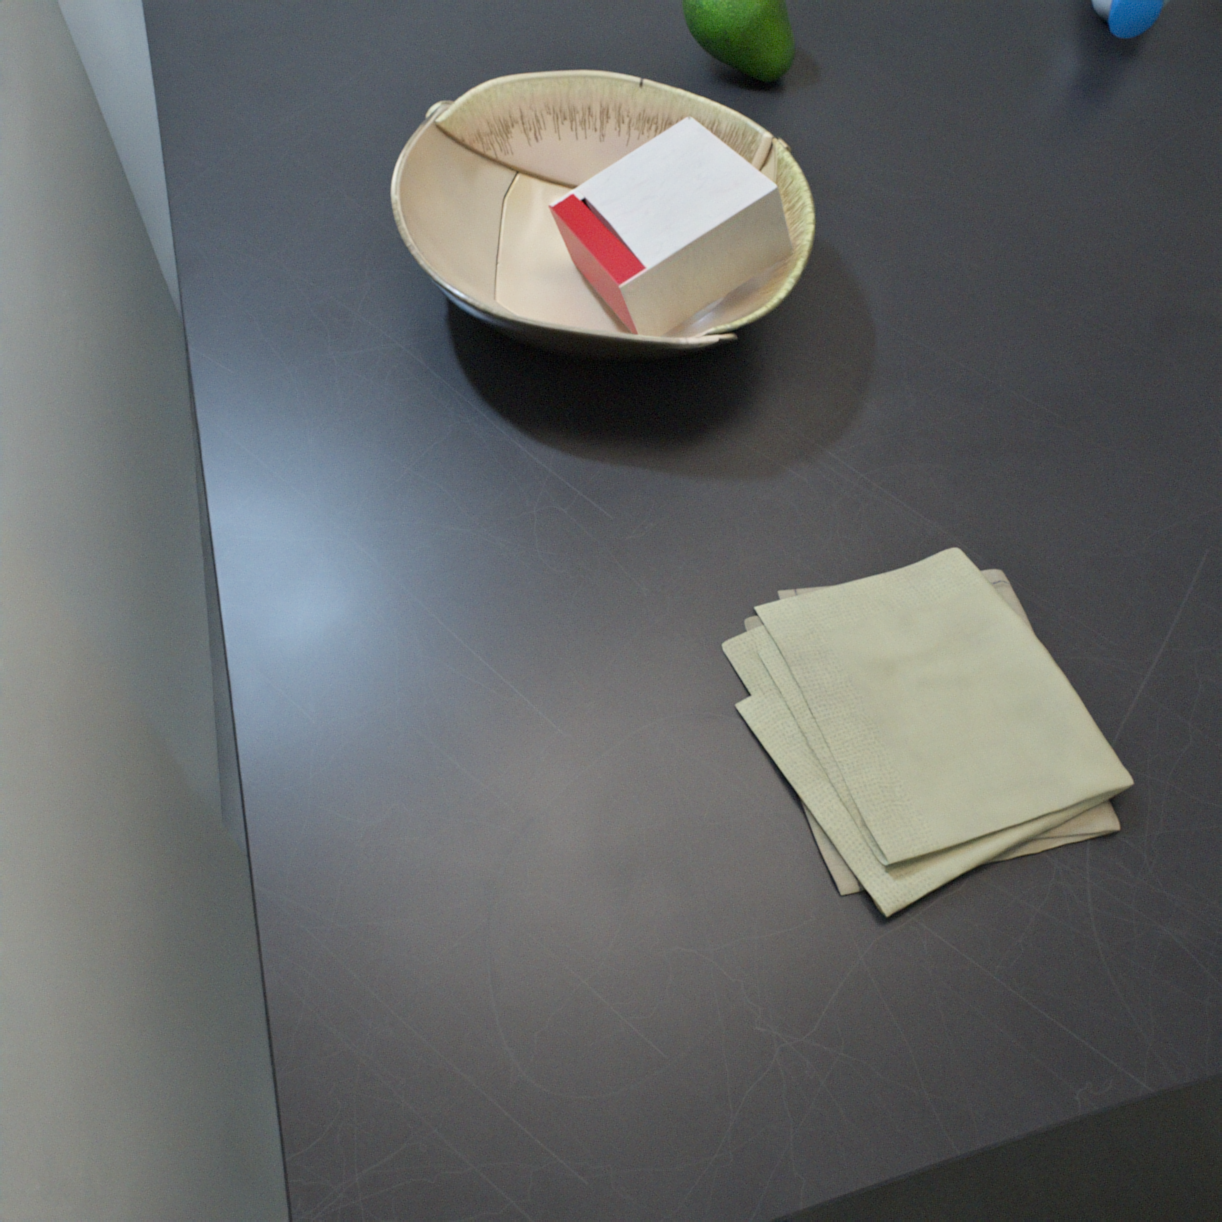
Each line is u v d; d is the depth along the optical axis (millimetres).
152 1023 675
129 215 1462
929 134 725
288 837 434
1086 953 423
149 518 1214
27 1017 492
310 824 438
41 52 1155
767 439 566
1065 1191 1111
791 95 743
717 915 424
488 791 449
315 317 602
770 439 566
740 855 438
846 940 421
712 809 449
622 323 604
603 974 410
